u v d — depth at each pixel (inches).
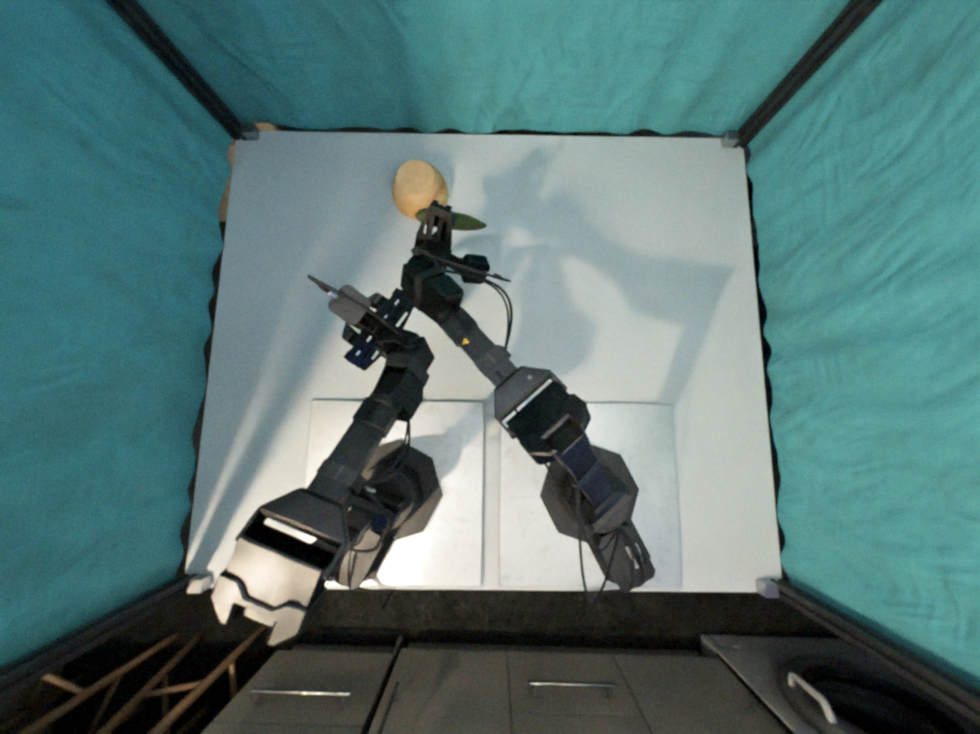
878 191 23.99
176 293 30.23
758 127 33.60
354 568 28.24
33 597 20.89
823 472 27.65
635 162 35.85
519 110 33.98
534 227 34.85
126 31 25.54
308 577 13.61
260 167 35.48
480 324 33.54
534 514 30.91
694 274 34.34
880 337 23.82
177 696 58.23
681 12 25.39
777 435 31.87
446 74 30.45
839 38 25.79
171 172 29.70
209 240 32.78
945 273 20.21
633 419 32.05
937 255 20.92
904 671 20.67
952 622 19.79
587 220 34.99
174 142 29.50
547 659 52.40
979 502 18.81
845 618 24.85
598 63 29.15
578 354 33.23
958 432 19.56
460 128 35.89
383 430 17.75
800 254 29.74
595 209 35.15
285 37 27.37
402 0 24.65
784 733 39.33
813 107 28.42
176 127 29.44
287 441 31.99
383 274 34.11
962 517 19.53
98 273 24.09
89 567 23.89
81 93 23.12
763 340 66.76
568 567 30.36
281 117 35.02
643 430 31.93
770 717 41.34
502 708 43.37
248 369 32.82
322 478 15.95
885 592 23.14
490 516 31.28
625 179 35.59
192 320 31.22
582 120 34.85
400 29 26.52
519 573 30.27
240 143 35.80
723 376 33.06
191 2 25.35
